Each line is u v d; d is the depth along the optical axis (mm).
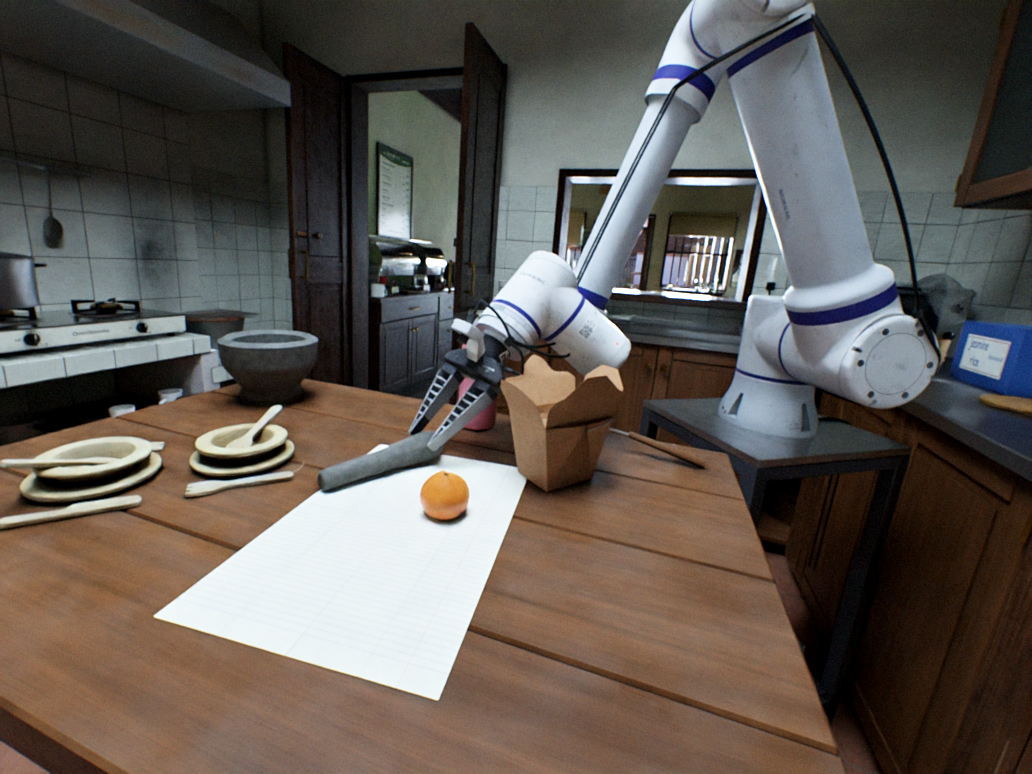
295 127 2252
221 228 2624
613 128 2177
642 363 1828
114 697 303
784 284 2064
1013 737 687
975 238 1715
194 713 296
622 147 2180
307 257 2384
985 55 1709
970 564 816
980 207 1330
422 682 328
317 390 995
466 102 1918
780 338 886
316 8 2559
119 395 2207
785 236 749
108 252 2098
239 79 1867
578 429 600
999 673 722
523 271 732
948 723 810
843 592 1261
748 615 417
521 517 553
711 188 7422
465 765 277
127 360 1681
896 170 1860
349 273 2799
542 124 2280
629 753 290
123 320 1714
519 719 307
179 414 804
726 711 323
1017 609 707
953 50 1735
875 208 1902
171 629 359
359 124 2681
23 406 1885
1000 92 1248
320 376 2679
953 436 876
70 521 485
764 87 665
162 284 2348
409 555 467
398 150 4206
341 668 335
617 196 785
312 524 508
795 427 937
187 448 675
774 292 2083
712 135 2049
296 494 569
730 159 2044
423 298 3756
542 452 599
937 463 949
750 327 983
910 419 1055
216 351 2035
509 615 398
